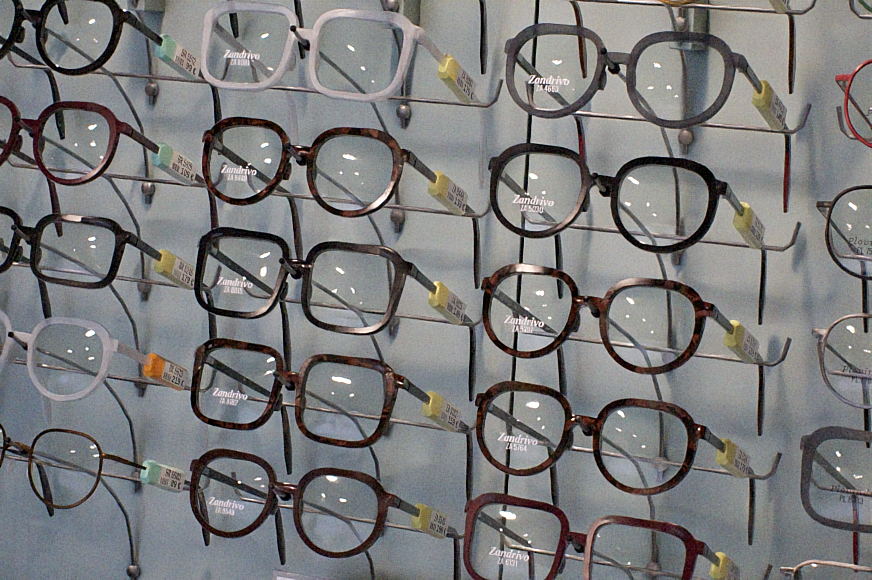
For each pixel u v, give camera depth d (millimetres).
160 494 1421
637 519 1139
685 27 1201
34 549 1470
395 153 1172
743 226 1135
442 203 1223
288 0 1339
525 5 1272
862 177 1197
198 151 1379
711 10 1224
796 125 1210
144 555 1432
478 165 1296
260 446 1384
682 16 1202
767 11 1161
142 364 1416
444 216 1310
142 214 1403
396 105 1315
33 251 1275
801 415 1227
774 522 1241
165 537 1423
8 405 1466
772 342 1230
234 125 1216
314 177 1190
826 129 1203
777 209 1220
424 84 1306
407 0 1283
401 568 1350
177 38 1377
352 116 1329
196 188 1383
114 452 1433
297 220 1330
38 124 1267
